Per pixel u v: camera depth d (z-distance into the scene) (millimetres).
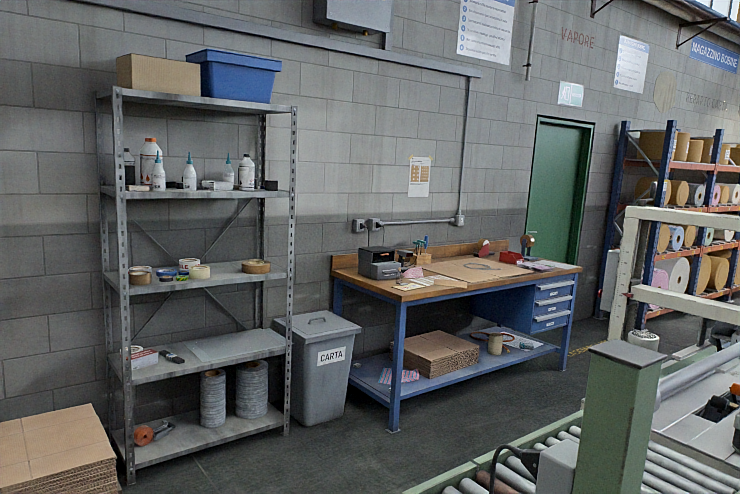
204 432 2934
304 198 3398
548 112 4787
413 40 3702
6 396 2580
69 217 2604
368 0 3209
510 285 3683
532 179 4827
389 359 3912
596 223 5646
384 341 4061
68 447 2277
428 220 4093
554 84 4766
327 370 3220
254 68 2677
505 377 4145
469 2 3955
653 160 5353
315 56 3262
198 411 3161
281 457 2909
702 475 1721
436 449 3072
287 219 3351
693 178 6924
